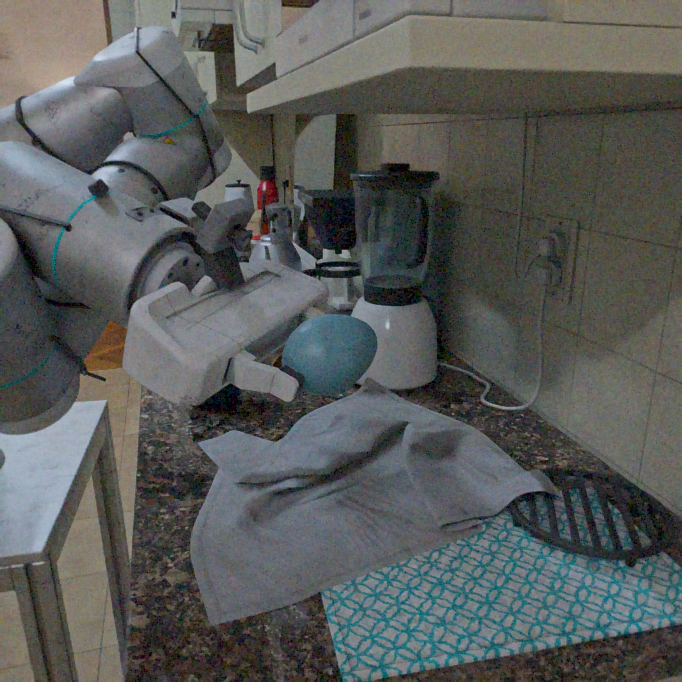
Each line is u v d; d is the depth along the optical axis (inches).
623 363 31.20
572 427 35.80
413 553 25.34
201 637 21.43
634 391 30.63
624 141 29.68
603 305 32.23
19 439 39.79
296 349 17.13
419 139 52.71
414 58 12.31
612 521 26.34
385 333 40.40
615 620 21.82
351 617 22.05
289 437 35.46
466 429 36.34
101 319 23.81
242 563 25.07
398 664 20.07
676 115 26.59
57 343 21.58
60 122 28.10
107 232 18.33
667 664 20.72
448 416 38.23
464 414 38.49
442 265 50.67
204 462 33.01
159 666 20.26
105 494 46.71
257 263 21.41
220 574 24.45
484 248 43.72
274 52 42.72
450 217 48.43
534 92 19.29
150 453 34.00
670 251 27.61
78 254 18.42
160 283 18.46
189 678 19.80
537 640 20.98
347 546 25.81
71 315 22.85
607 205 31.23
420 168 53.08
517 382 41.15
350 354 17.18
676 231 27.18
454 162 46.89
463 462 32.62
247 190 110.64
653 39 13.64
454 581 23.80
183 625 21.96
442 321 51.71
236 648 20.95
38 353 20.45
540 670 20.00
